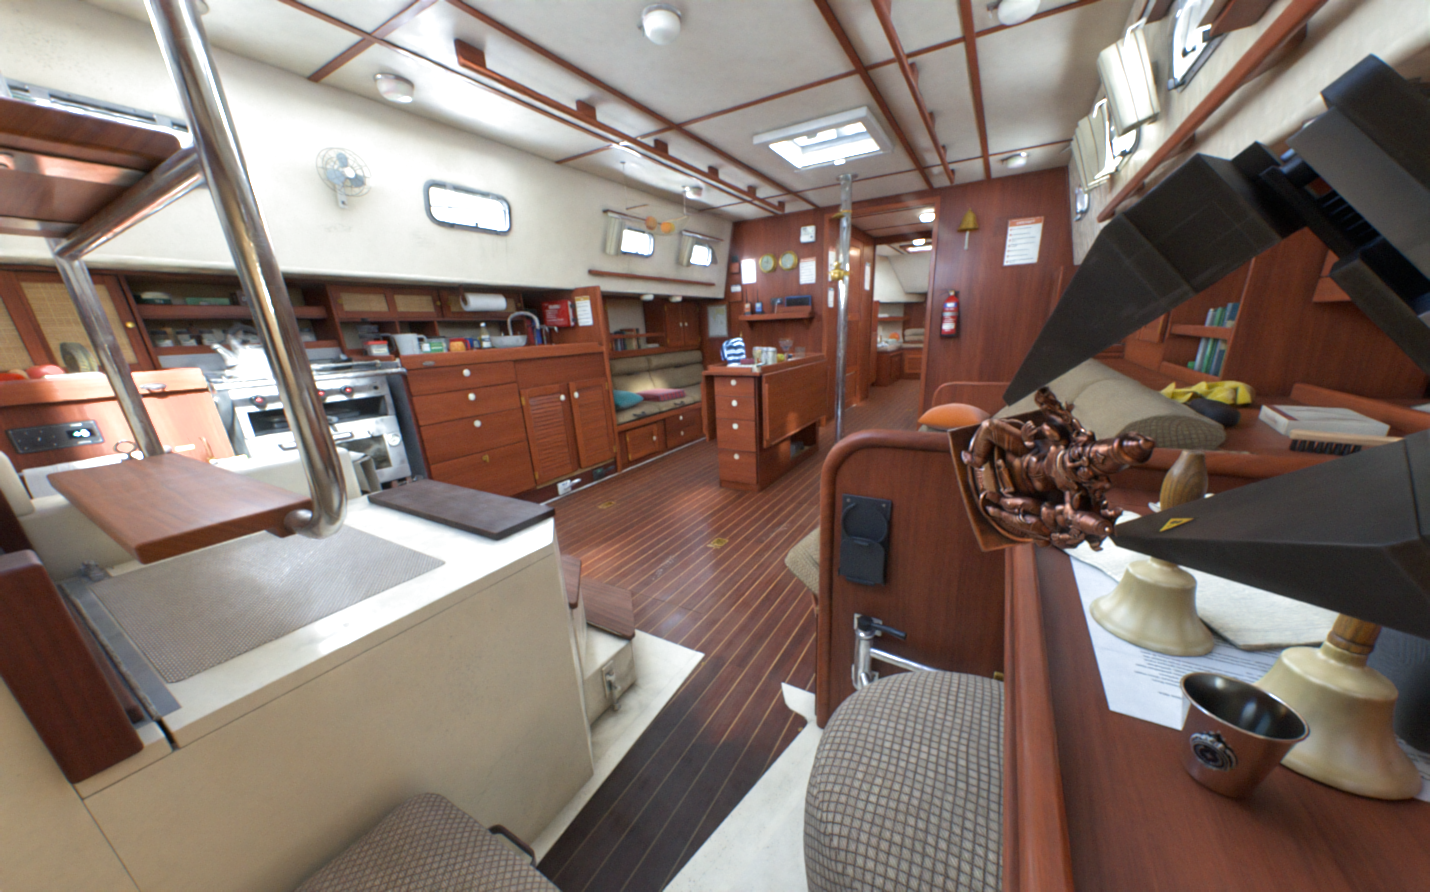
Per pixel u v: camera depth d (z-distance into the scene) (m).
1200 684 0.281
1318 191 1.061
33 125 0.417
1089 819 0.254
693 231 3.950
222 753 0.518
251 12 1.378
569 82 1.836
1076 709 0.324
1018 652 0.353
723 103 2.063
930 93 2.052
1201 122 0.985
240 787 0.535
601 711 1.228
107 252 1.470
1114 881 0.226
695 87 1.915
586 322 3.095
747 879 0.834
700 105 2.072
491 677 0.805
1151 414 0.820
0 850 0.403
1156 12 1.241
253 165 1.681
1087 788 0.270
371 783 0.657
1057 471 0.183
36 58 1.278
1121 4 1.509
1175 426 0.797
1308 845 0.237
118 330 1.697
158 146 0.478
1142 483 0.712
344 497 0.536
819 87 1.958
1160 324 1.699
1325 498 0.120
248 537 0.964
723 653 1.453
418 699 0.700
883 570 0.948
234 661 0.587
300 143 1.767
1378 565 0.096
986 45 1.706
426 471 2.209
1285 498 0.132
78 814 0.437
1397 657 0.283
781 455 3.062
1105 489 0.165
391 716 0.670
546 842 0.931
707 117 2.180
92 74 1.357
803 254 4.179
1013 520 0.208
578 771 1.023
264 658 0.590
